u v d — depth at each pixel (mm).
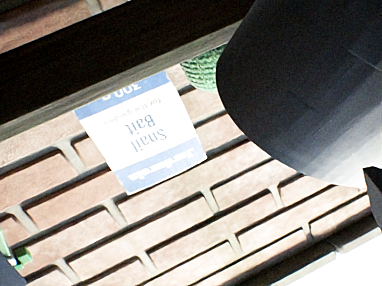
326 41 107
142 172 644
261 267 1091
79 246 868
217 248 1008
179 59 546
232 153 893
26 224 812
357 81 107
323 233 1112
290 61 116
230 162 902
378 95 108
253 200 976
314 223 1083
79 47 596
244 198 966
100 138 597
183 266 996
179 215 920
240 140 896
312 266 1108
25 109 514
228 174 914
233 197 953
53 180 783
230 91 136
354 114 114
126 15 634
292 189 1000
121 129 600
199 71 596
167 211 910
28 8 642
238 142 896
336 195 1063
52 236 835
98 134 593
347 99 112
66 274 897
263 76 124
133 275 952
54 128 739
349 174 130
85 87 521
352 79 108
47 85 542
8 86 564
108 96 572
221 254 1021
